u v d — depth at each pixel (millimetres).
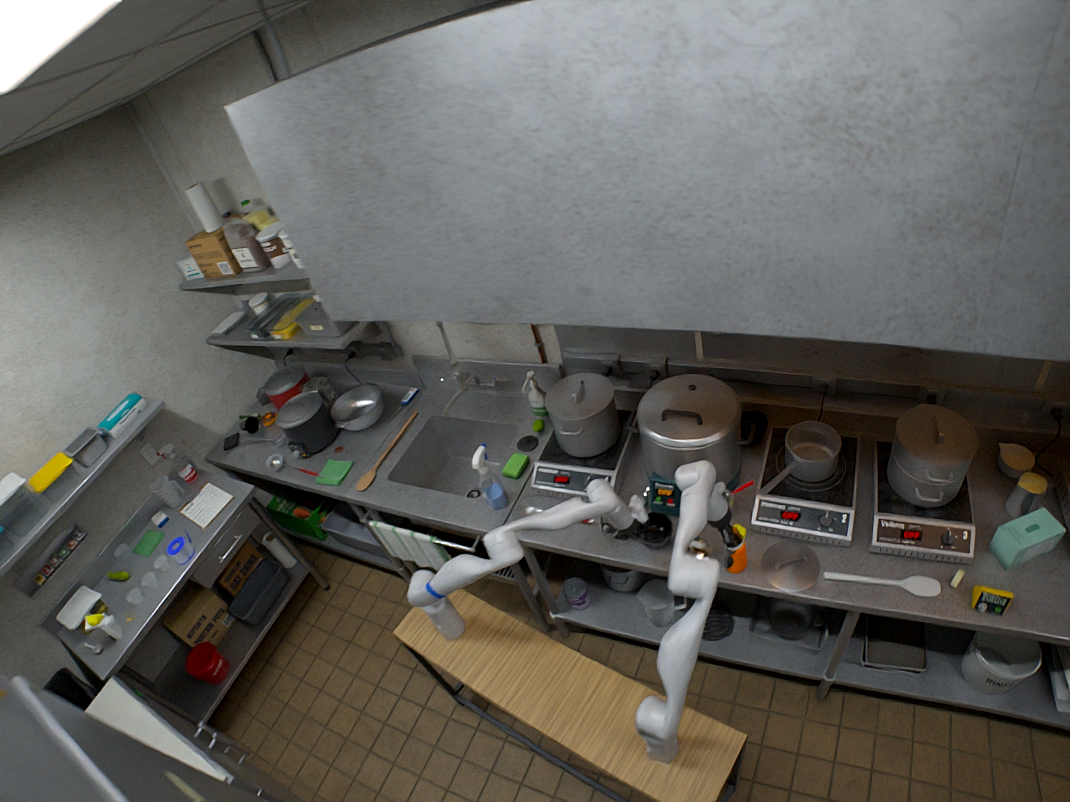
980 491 1648
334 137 899
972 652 1711
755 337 1935
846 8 498
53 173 2067
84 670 2384
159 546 2524
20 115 1180
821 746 1981
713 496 1479
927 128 543
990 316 652
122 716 1822
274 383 2912
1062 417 1523
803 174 651
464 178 864
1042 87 465
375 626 2975
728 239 760
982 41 463
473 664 1885
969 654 1741
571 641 2646
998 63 469
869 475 1835
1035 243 565
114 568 2488
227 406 3115
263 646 3033
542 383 2522
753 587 1670
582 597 2434
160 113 2284
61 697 2247
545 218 860
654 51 620
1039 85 466
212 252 2429
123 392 2528
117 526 2545
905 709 1972
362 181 946
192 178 2524
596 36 633
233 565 2944
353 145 897
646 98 667
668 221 780
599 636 2630
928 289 673
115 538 2516
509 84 724
